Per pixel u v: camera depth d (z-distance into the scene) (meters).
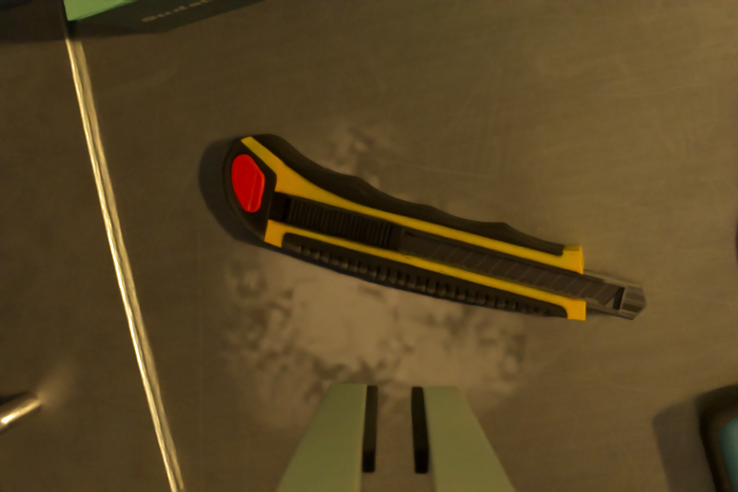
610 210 0.353
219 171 0.379
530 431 0.369
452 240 0.353
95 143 0.388
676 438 0.358
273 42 0.369
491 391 0.370
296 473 0.138
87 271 0.391
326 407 0.171
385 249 0.357
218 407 0.393
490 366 0.368
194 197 0.383
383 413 0.379
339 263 0.360
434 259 0.355
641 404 0.359
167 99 0.380
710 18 0.336
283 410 0.387
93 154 0.385
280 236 0.363
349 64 0.364
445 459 0.145
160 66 0.379
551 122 0.353
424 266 0.354
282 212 0.364
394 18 0.359
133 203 0.388
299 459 0.144
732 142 0.341
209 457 0.396
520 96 0.354
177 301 0.390
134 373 0.392
